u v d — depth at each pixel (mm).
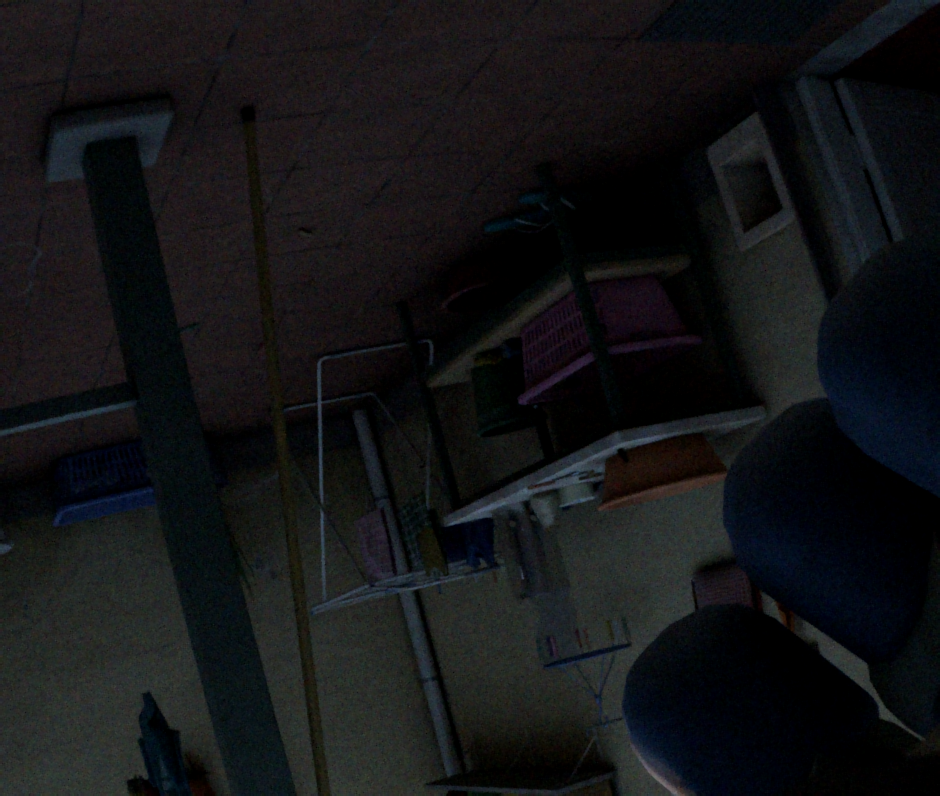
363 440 6011
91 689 5576
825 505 77
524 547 4082
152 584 5703
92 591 5606
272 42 2119
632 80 2691
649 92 2787
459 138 2854
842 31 2551
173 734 3194
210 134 2468
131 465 5322
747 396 3382
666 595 4052
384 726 6033
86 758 5546
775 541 80
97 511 5551
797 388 3172
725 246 3270
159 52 2035
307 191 2970
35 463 5174
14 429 2194
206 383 4682
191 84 2204
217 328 3983
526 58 2456
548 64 2511
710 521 3715
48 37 1851
